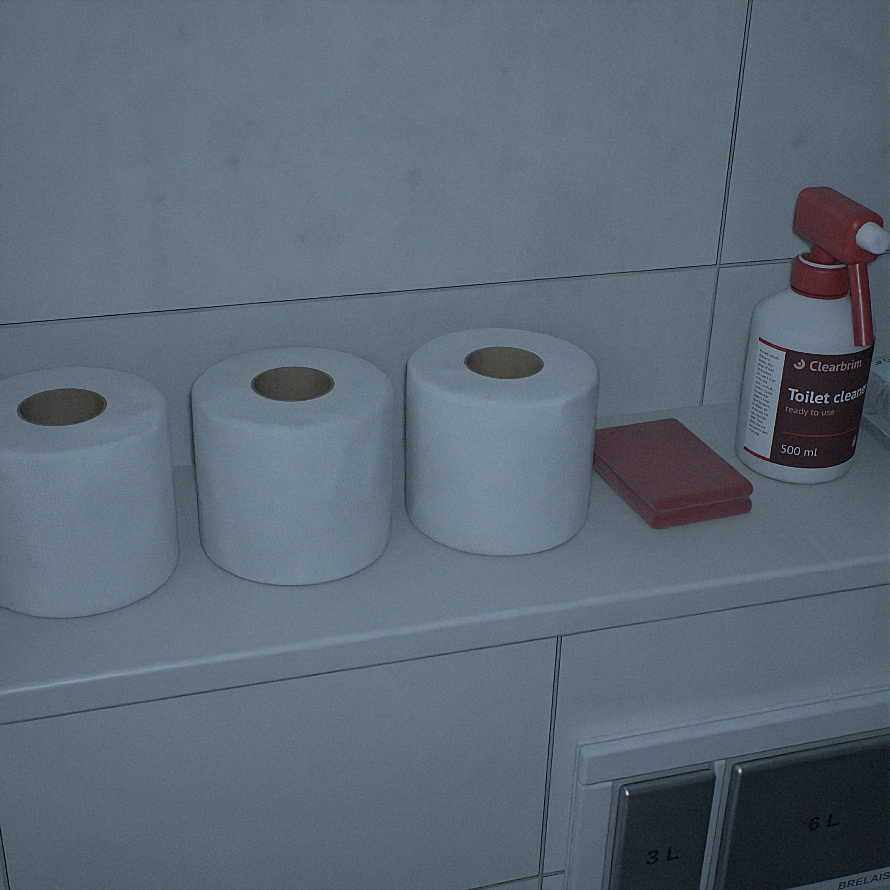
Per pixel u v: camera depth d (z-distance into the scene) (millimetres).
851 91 896
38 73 746
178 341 837
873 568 802
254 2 762
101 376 757
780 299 850
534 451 757
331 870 794
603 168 868
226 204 808
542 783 812
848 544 810
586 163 863
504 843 824
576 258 891
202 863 763
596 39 829
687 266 918
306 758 752
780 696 837
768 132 891
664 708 814
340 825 780
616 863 830
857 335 806
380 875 806
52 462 678
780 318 838
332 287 851
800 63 876
